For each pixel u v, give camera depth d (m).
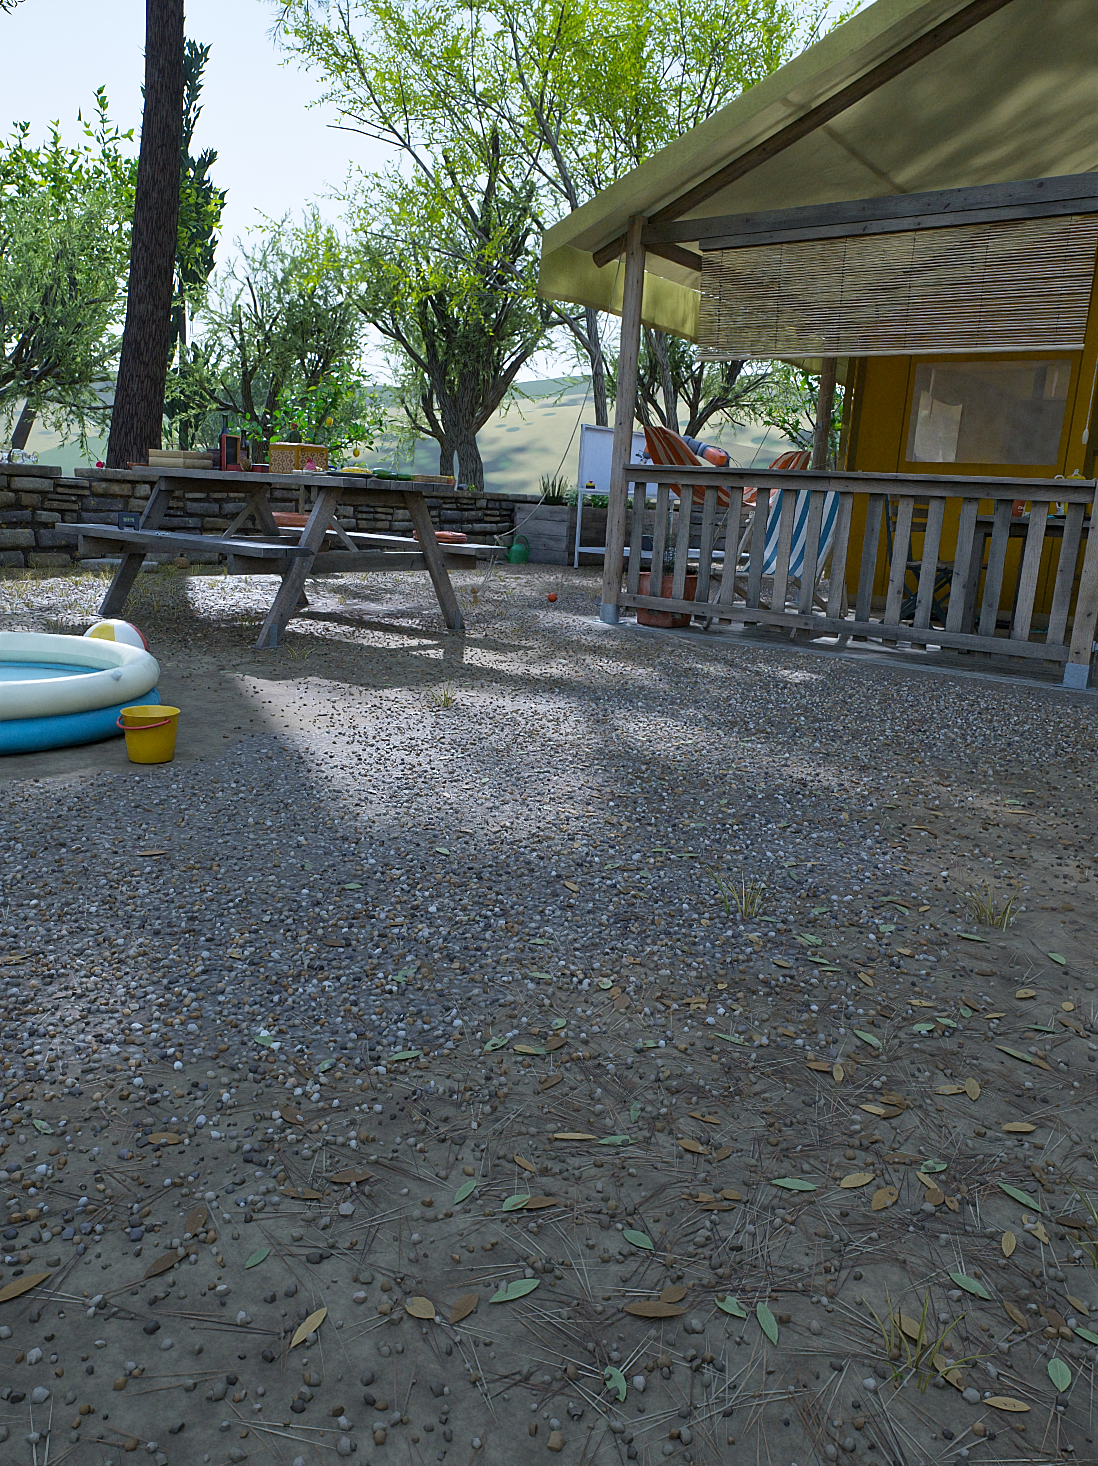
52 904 1.786
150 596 6.316
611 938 1.780
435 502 10.793
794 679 4.646
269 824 2.263
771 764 3.065
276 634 4.687
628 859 2.178
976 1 4.849
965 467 7.874
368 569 5.111
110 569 7.567
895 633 5.366
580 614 6.747
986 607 5.126
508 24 12.155
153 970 1.571
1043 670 5.416
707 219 5.674
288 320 17.559
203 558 8.770
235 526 5.667
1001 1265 1.053
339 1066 1.341
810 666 5.063
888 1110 1.314
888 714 3.940
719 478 5.839
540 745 3.143
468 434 14.962
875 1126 1.280
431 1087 1.310
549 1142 1.213
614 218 5.919
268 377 48.358
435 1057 1.375
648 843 2.296
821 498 5.548
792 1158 1.209
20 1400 0.836
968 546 5.139
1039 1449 0.846
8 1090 1.250
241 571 4.536
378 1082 1.304
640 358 19.805
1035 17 5.078
